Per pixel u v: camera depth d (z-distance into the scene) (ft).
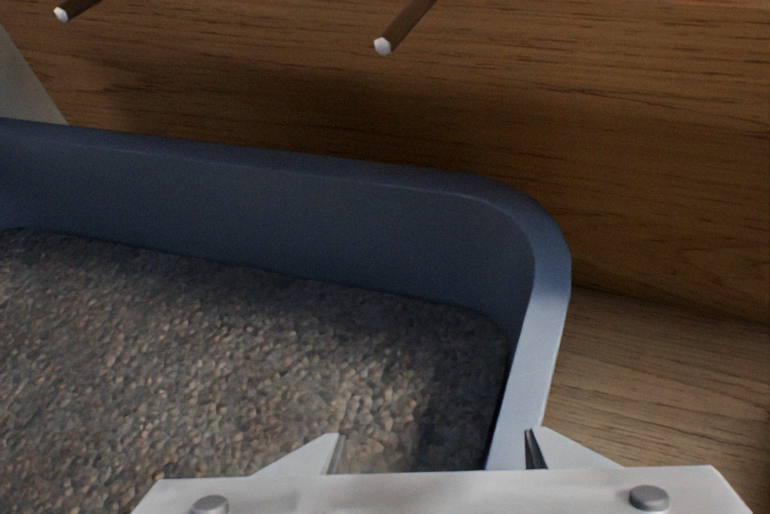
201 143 1.077
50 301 1.206
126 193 1.176
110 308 1.173
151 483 0.952
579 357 1.297
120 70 1.398
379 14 1.052
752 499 1.099
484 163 1.216
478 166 1.227
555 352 0.761
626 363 1.274
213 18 1.189
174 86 1.373
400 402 0.980
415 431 0.950
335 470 0.575
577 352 1.304
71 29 1.355
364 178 0.971
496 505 0.378
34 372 1.108
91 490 0.964
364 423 0.965
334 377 1.018
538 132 1.115
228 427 0.987
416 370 1.010
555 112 1.071
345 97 1.218
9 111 1.832
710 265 1.203
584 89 1.019
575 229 1.260
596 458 0.538
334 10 1.078
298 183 1.015
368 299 1.102
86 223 1.282
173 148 1.081
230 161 1.040
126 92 1.448
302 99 1.263
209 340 1.092
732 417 1.182
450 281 1.049
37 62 1.484
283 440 0.962
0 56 1.648
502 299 0.985
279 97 1.282
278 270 1.179
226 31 1.201
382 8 1.041
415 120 1.197
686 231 1.162
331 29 1.110
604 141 1.079
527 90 1.059
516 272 0.921
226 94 1.332
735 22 0.859
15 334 1.172
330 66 1.173
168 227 1.202
